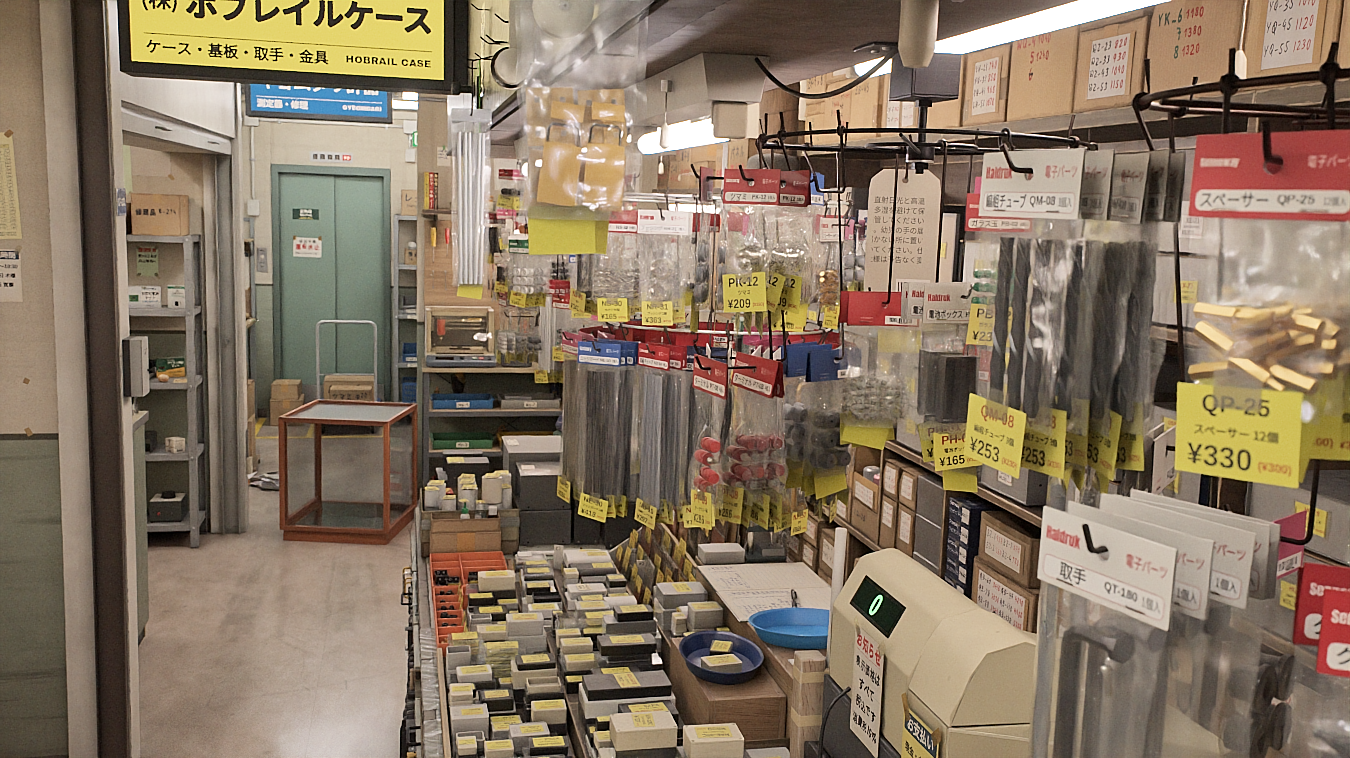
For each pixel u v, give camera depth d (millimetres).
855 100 3842
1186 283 2252
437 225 6993
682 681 2315
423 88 3137
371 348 9851
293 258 9599
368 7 3085
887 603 1635
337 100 6049
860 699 1648
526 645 2687
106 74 3433
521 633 2683
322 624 5107
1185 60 2242
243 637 4936
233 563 5901
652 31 1036
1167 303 2307
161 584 5562
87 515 3616
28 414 3568
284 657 4737
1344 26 1872
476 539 3492
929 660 1484
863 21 964
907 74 1096
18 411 3562
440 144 6954
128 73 3020
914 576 1653
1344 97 1860
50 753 3723
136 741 3809
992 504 3131
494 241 3832
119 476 3592
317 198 9572
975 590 3039
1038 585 2798
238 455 6333
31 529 3617
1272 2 2023
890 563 1716
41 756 3717
